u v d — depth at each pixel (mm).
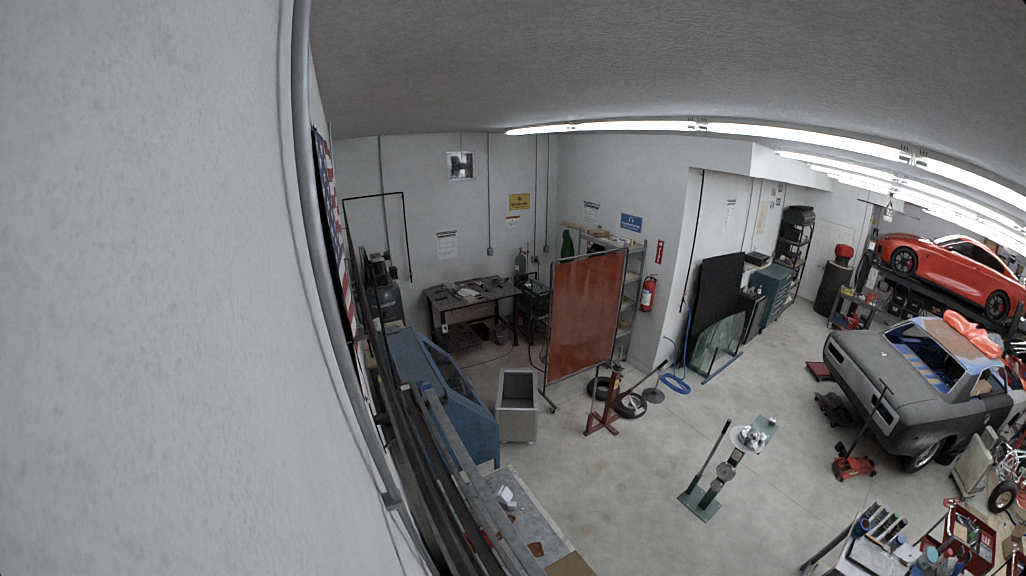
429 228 4373
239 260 120
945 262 2880
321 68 736
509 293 4499
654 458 2879
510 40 683
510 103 1736
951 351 1510
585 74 1002
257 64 149
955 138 327
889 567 608
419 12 487
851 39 274
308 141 251
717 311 4121
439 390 1806
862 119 665
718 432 3076
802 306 5863
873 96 446
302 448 148
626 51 707
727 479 1971
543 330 5007
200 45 66
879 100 447
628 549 2018
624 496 2509
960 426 1092
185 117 66
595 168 4291
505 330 4817
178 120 62
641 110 1705
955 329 1701
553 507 2462
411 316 4695
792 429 2876
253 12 119
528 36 653
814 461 2372
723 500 2279
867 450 2208
